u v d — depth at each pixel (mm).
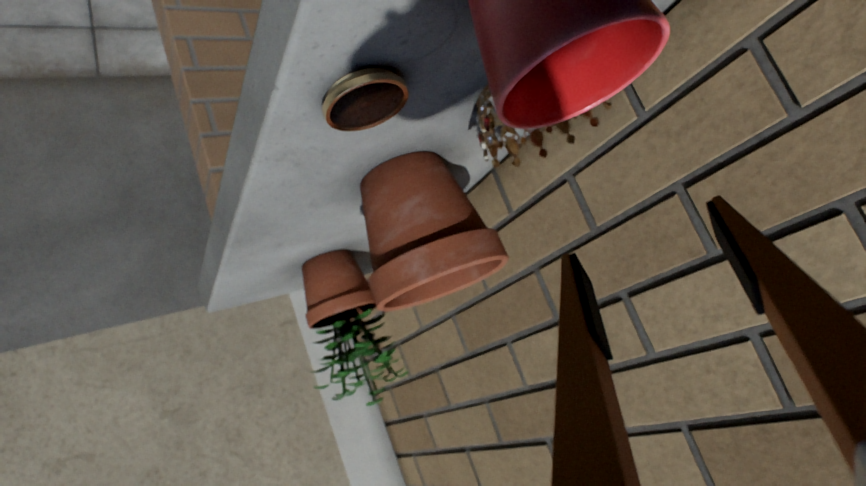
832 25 365
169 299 1080
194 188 1193
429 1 338
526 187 659
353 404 1174
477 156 637
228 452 1023
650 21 293
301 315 1197
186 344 1063
